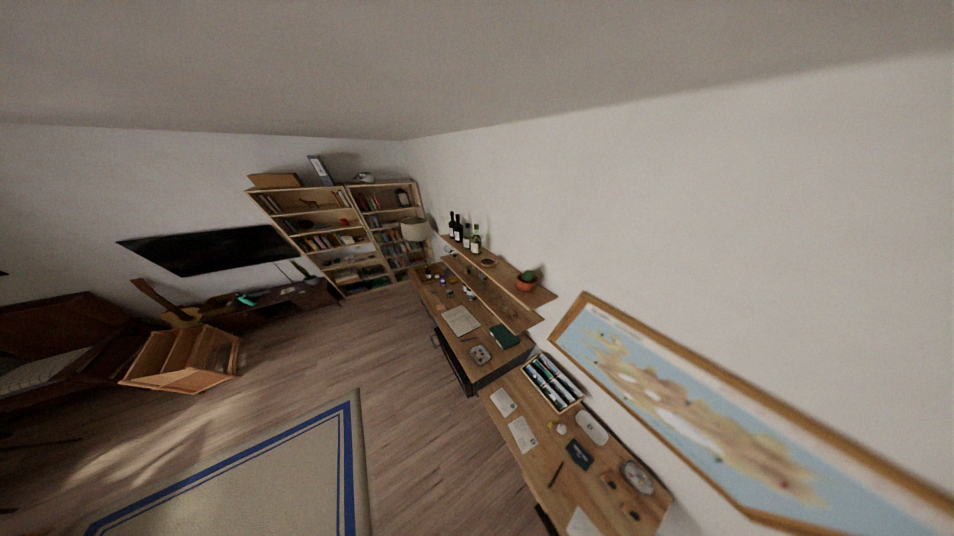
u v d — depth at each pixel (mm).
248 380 1777
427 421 1527
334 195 1896
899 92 239
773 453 483
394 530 1084
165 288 1891
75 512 1120
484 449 1387
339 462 1314
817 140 291
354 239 2347
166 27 199
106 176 1338
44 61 284
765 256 376
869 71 247
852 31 186
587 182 601
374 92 403
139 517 1106
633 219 538
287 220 1863
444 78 321
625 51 228
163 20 188
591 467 903
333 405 1609
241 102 508
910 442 329
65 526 1078
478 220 1314
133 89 412
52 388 1399
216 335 1953
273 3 164
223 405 1600
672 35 197
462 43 218
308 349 2064
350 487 1217
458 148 1149
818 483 437
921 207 254
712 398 547
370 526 1093
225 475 1253
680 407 639
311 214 2067
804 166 308
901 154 251
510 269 1151
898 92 240
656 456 837
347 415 1549
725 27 183
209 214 1705
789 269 359
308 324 2362
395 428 1485
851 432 376
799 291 360
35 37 222
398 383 1775
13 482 1216
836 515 434
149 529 1071
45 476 1240
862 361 335
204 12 176
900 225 269
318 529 1080
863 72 250
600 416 1065
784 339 399
